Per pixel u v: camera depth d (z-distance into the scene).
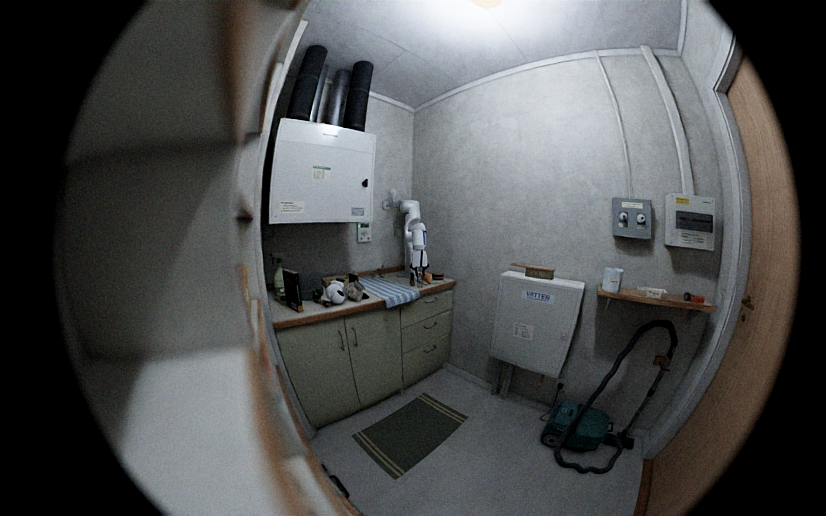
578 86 0.757
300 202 0.888
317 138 0.891
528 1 0.417
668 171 0.494
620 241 0.760
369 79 1.075
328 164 0.963
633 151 0.630
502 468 0.642
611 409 0.673
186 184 0.137
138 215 0.080
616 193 0.751
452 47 0.903
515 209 1.212
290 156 0.811
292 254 1.208
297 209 0.882
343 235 1.470
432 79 1.289
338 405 0.946
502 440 0.854
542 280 1.008
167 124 0.070
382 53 0.955
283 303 0.911
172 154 0.109
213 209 0.174
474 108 1.323
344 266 1.497
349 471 0.615
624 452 0.400
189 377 0.103
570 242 0.976
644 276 0.655
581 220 0.919
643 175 0.615
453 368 1.641
